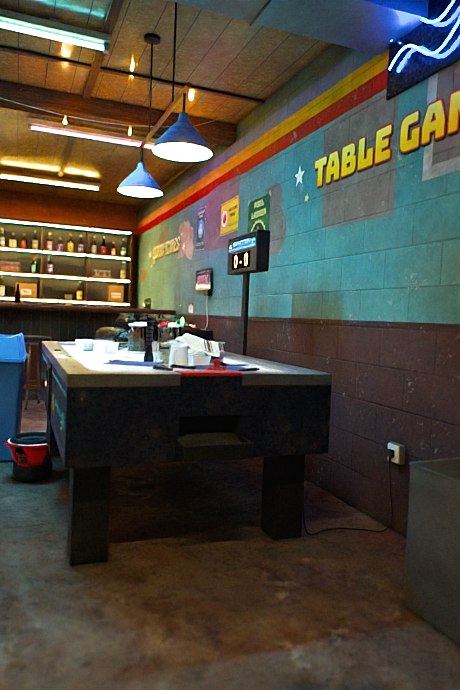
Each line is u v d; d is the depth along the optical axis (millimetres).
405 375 2686
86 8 3128
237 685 1555
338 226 3276
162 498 3083
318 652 1724
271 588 2112
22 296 7945
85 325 6381
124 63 3783
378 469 2868
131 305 8795
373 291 2941
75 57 3730
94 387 2081
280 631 1828
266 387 2346
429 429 2525
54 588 2048
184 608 1944
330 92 3399
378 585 2176
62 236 8338
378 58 2954
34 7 3146
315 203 3536
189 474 3566
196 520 2774
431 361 2522
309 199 3610
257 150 4418
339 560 2385
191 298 5994
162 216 7278
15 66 3915
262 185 4311
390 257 2814
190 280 6043
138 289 8612
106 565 2247
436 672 1656
